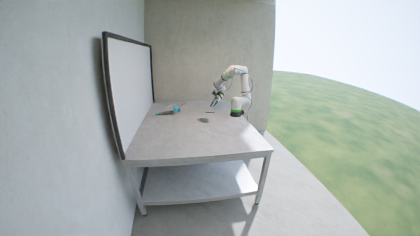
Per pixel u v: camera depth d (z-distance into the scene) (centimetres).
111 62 104.8
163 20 237.9
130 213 141.4
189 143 151.2
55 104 55.0
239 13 254.7
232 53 282.5
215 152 138.1
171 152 136.3
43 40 40.6
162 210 162.3
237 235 137.0
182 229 142.2
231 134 169.7
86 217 68.6
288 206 166.4
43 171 43.8
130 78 152.8
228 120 205.3
